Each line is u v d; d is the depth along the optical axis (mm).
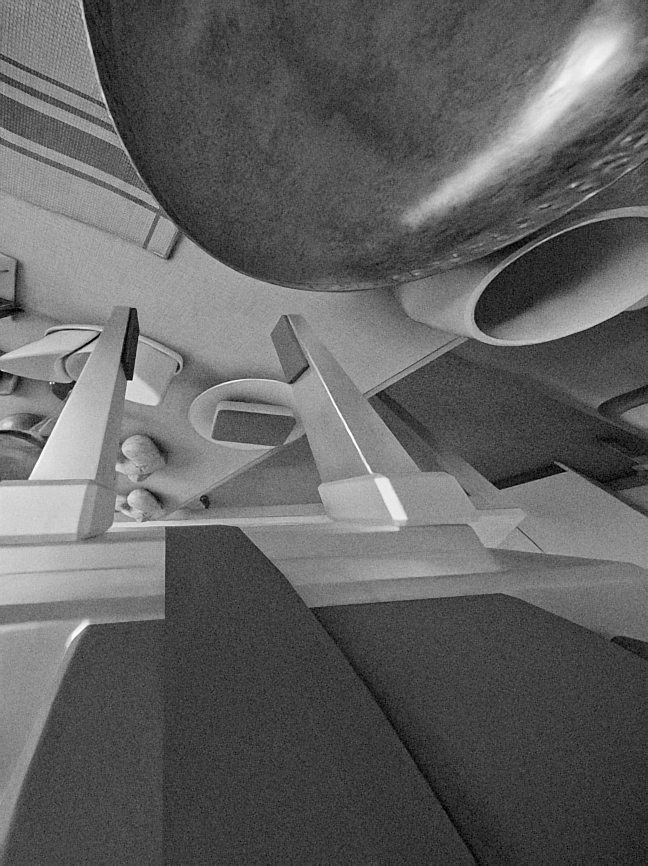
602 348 458
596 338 471
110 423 61
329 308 228
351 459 60
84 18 79
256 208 159
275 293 223
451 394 1102
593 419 1129
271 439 298
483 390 1074
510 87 118
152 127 121
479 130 129
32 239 210
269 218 162
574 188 107
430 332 235
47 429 388
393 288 207
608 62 102
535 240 116
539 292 169
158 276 222
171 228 195
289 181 154
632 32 96
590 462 1321
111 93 95
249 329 248
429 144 137
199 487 472
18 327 269
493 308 188
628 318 451
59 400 341
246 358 271
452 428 1239
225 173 149
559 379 484
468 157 134
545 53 110
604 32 100
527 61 113
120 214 191
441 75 123
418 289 167
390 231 154
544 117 116
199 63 120
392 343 246
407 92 129
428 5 111
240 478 1719
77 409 59
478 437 1265
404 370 266
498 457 1354
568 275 156
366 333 241
